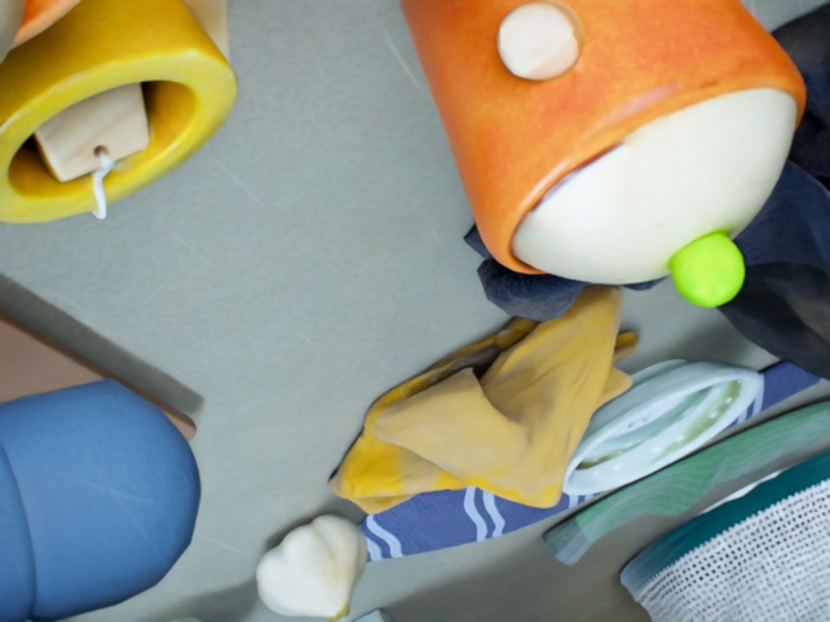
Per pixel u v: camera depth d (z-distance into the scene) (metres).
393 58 0.478
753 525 1.337
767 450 1.061
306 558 0.802
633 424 0.880
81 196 0.380
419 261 0.609
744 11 0.409
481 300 0.668
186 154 0.384
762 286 0.765
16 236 0.472
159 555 0.122
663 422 0.893
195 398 0.630
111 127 0.372
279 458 0.727
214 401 0.640
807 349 0.767
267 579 0.808
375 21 0.456
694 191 0.397
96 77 0.342
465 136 0.412
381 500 0.793
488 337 0.708
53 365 0.529
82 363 0.539
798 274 0.730
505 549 1.054
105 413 0.122
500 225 0.407
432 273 0.624
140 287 0.533
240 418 0.667
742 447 1.044
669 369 0.837
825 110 0.583
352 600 1.000
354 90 0.484
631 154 0.390
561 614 1.333
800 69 0.571
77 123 0.369
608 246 0.404
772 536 1.205
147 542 0.121
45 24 0.303
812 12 0.567
